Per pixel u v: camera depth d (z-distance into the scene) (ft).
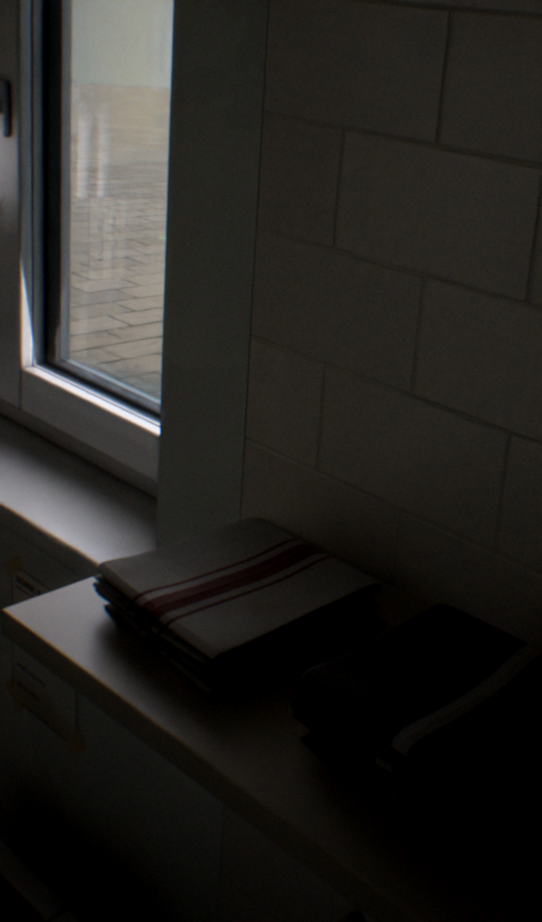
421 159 2.833
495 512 2.864
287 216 3.185
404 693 2.348
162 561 2.878
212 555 2.946
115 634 2.754
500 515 2.858
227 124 3.286
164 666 2.644
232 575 2.856
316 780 2.309
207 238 3.430
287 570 2.902
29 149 4.632
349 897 2.094
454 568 2.989
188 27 3.328
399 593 3.098
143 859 4.278
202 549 2.967
